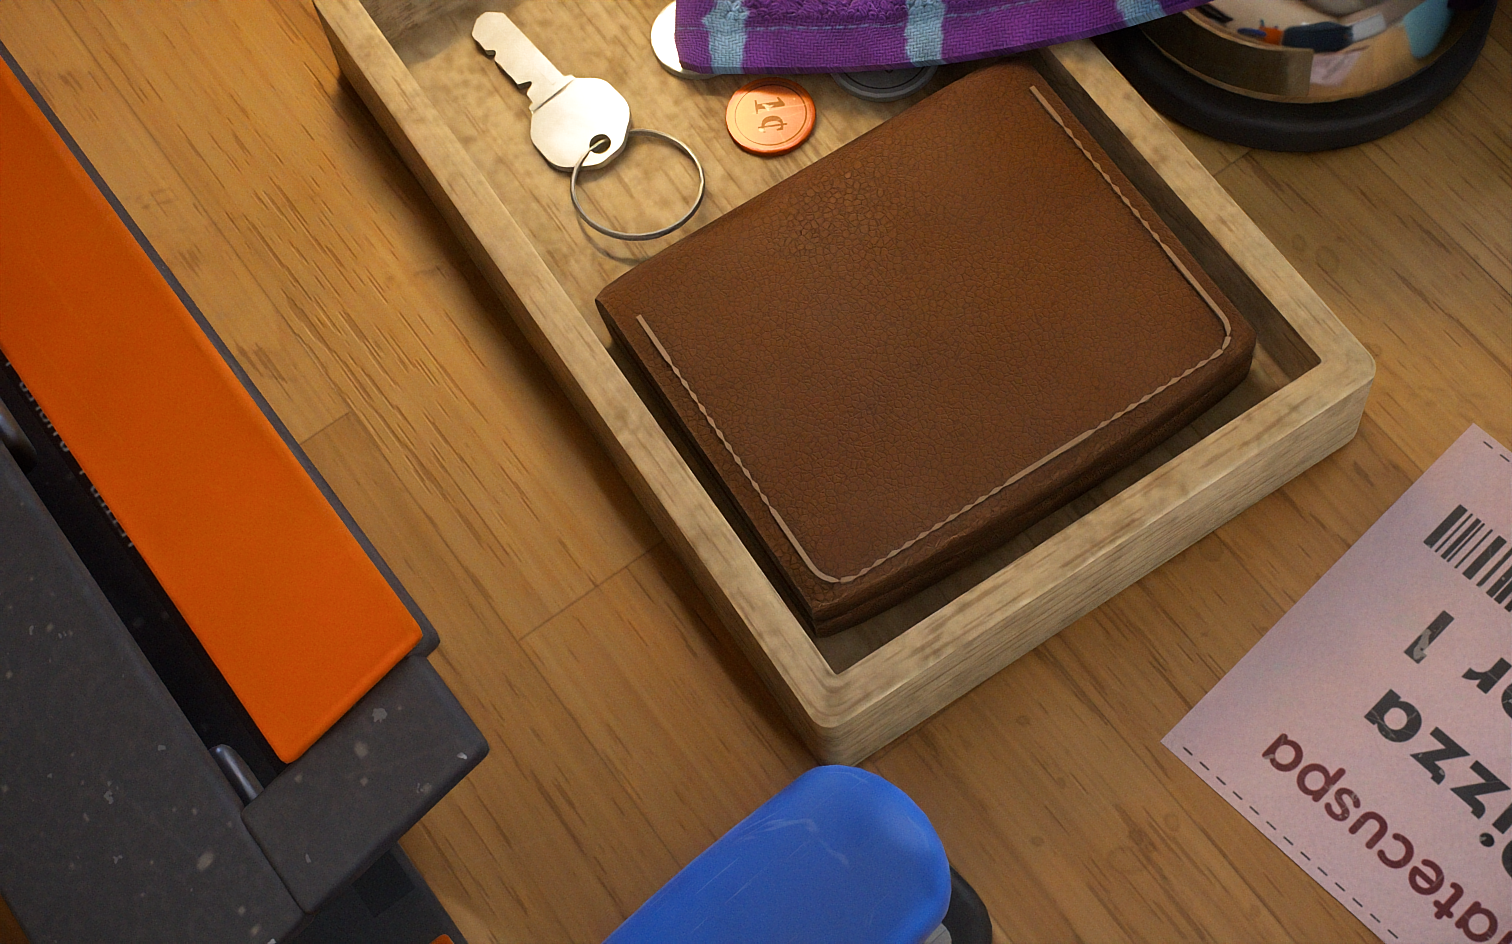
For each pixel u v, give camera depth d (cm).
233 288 50.1
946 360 45.0
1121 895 42.8
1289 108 48.2
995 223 46.2
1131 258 45.6
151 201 51.2
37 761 40.5
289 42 52.8
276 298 49.9
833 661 44.4
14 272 42.5
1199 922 42.5
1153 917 42.6
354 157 51.3
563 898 43.7
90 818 39.8
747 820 38.3
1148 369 44.5
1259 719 44.0
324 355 49.2
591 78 50.2
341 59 51.0
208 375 40.5
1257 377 46.3
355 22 49.4
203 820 39.0
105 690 40.3
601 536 46.8
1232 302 46.5
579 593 46.3
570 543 46.8
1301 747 43.7
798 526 43.8
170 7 53.5
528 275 46.3
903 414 44.6
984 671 44.2
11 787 40.5
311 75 52.4
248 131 51.8
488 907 43.7
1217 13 47.0
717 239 46.6
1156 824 43.3
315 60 52.5
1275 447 43.8
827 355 45.3
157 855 39.2
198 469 40.1
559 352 45.6
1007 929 42.7
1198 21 47.3
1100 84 47.2
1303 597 44.9
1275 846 43.0
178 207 51.1
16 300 42.3
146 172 51.6
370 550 39.2
